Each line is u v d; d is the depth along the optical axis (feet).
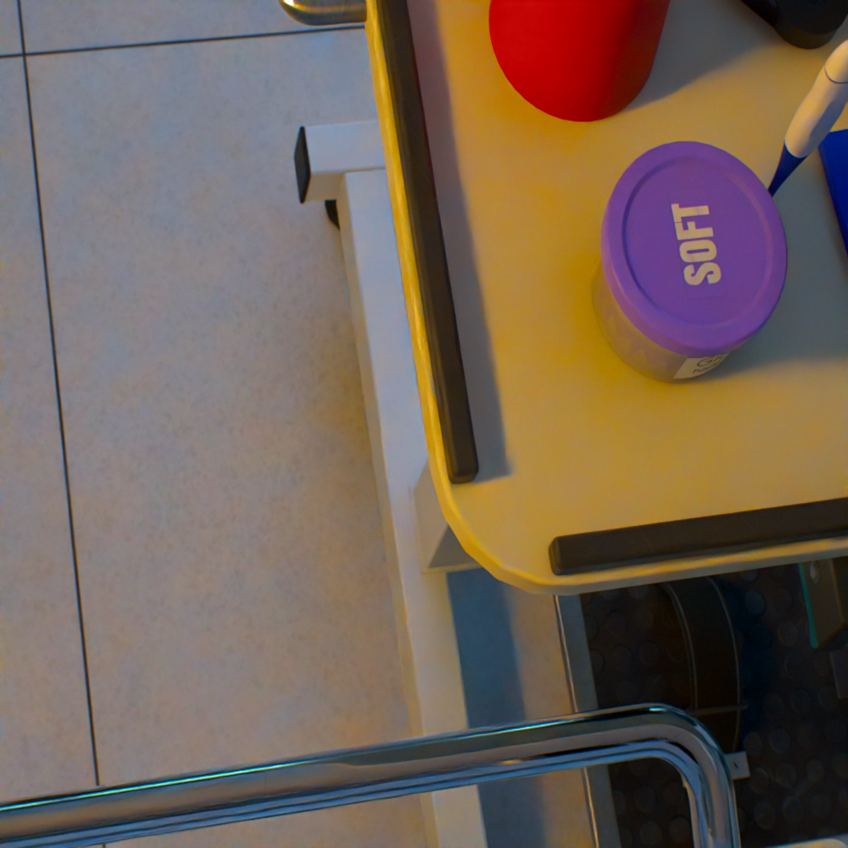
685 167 3.000
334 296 6.625
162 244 6.580
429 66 3.157
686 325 2.925
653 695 6.072
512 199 3.117
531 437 3.015
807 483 3.065
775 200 3.189
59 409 6.375
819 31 3.236
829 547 3.047
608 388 3.056
